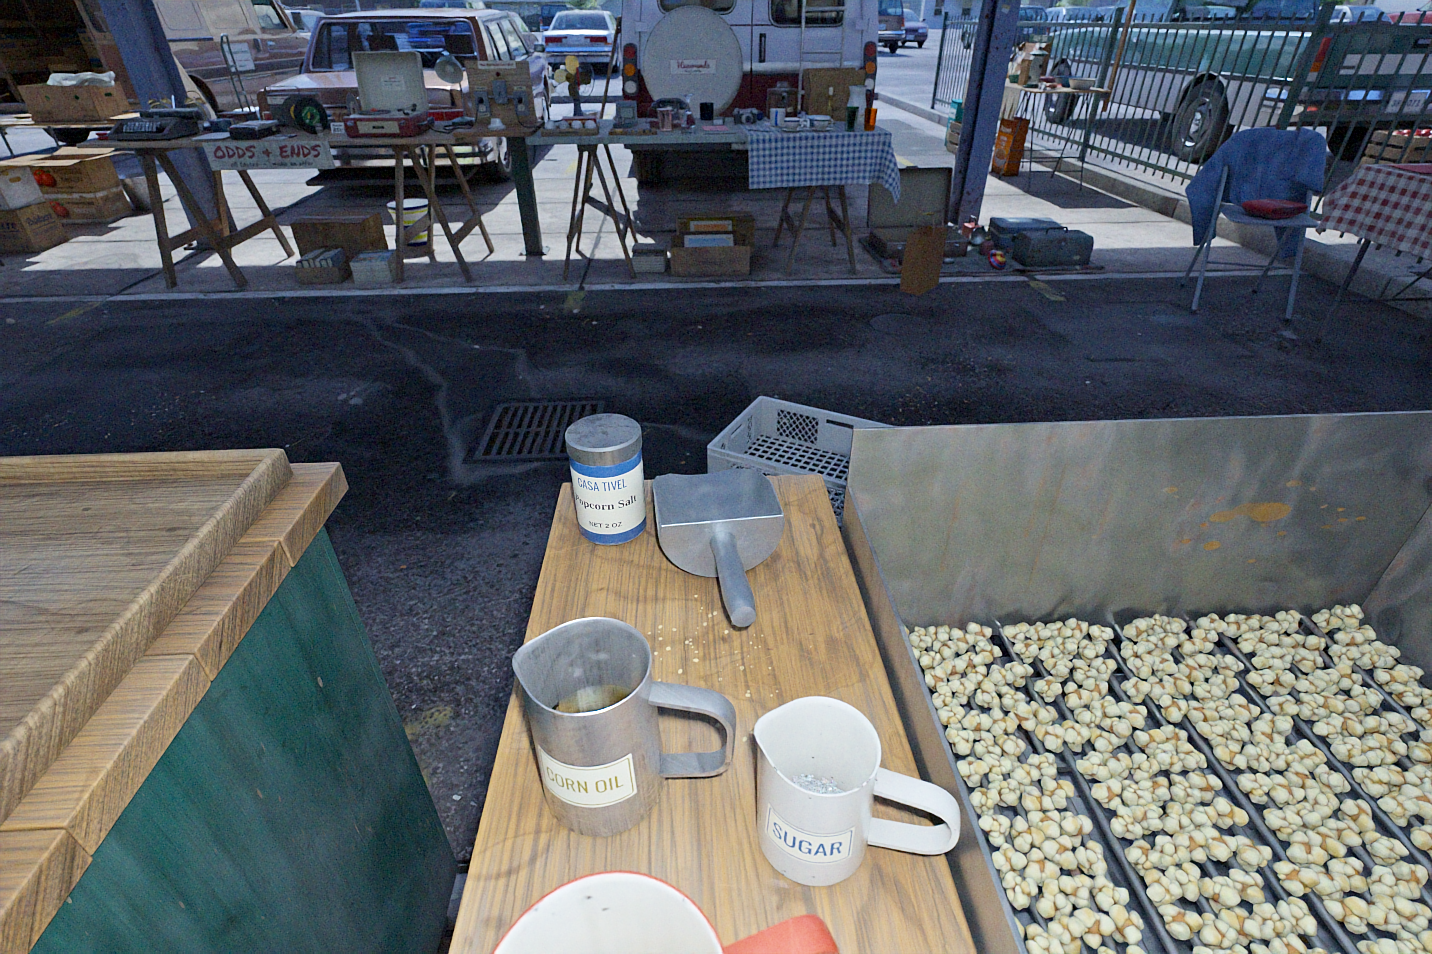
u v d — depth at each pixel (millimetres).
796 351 3176
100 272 4237
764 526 579
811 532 659
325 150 3563
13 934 389
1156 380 2904
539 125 3846
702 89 5064
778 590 593
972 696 686
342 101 5372
